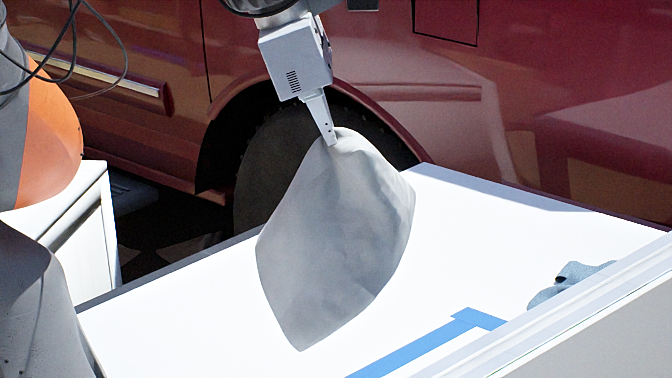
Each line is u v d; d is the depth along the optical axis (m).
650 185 2.783
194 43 3.578
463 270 2.524
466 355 1.064
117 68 3.825
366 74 3.207
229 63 3.510
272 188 3.590
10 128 2.001
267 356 2.310
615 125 2.793
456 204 2.763
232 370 2.279
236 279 2.551
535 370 1.061
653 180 2.775
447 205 2.762
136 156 3.944
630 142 2.782
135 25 3.717
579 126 2.851
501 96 2.964
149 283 2.560
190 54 3.601
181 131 3.748
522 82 2.918
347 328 2.372
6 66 1.960
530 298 2.420
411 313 2.402
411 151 3.182
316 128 3.414
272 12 1.604
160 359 2.324
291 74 1.592
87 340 2.243
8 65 1.964
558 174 2.923
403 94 3.148
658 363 1.164
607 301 1.121
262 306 2.458
